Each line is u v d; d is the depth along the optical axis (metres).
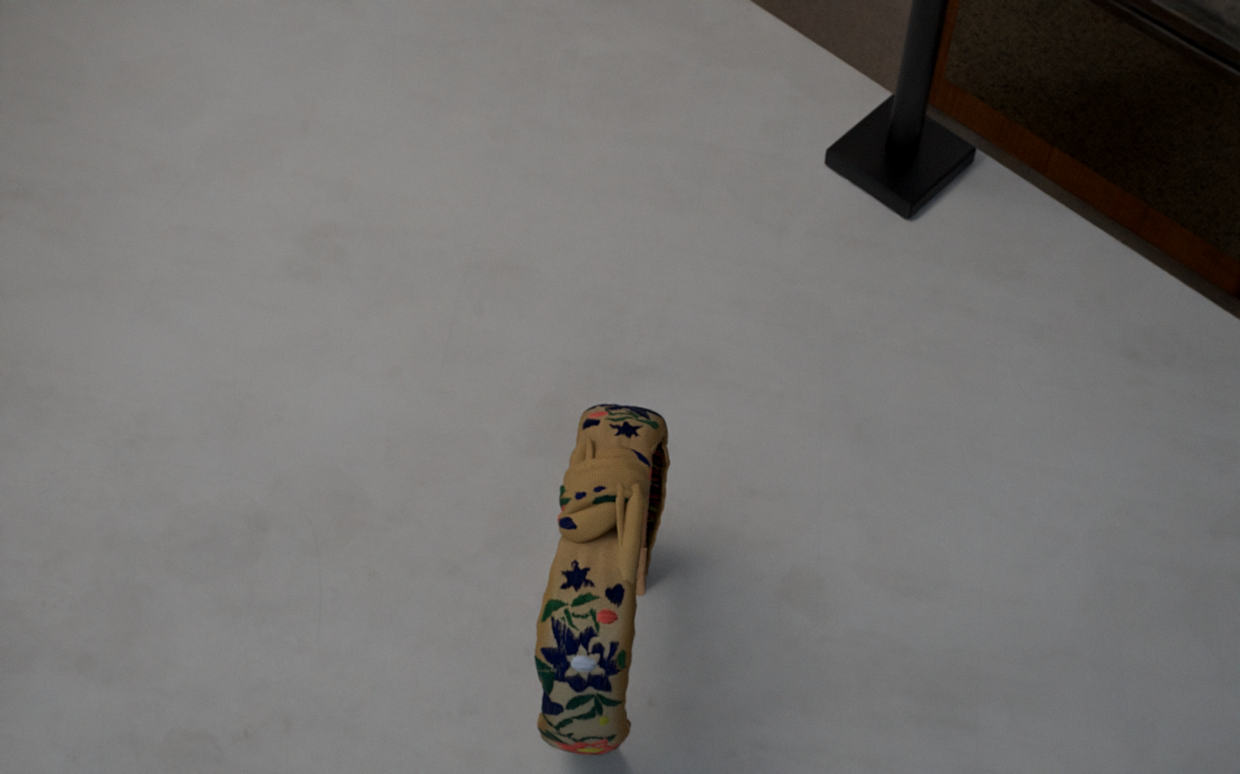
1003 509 0.849
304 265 0.912
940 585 0.826
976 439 0.870
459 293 0.906
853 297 0.914
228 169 0.945
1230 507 0.855
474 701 0.787
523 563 0.824
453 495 0.843
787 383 0.884
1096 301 0.918
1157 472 0.864
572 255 0.922
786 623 0.813
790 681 0.797
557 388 0.877
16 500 0.833
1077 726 0.791
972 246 0.935
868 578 0.827
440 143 0.960
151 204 0.930
